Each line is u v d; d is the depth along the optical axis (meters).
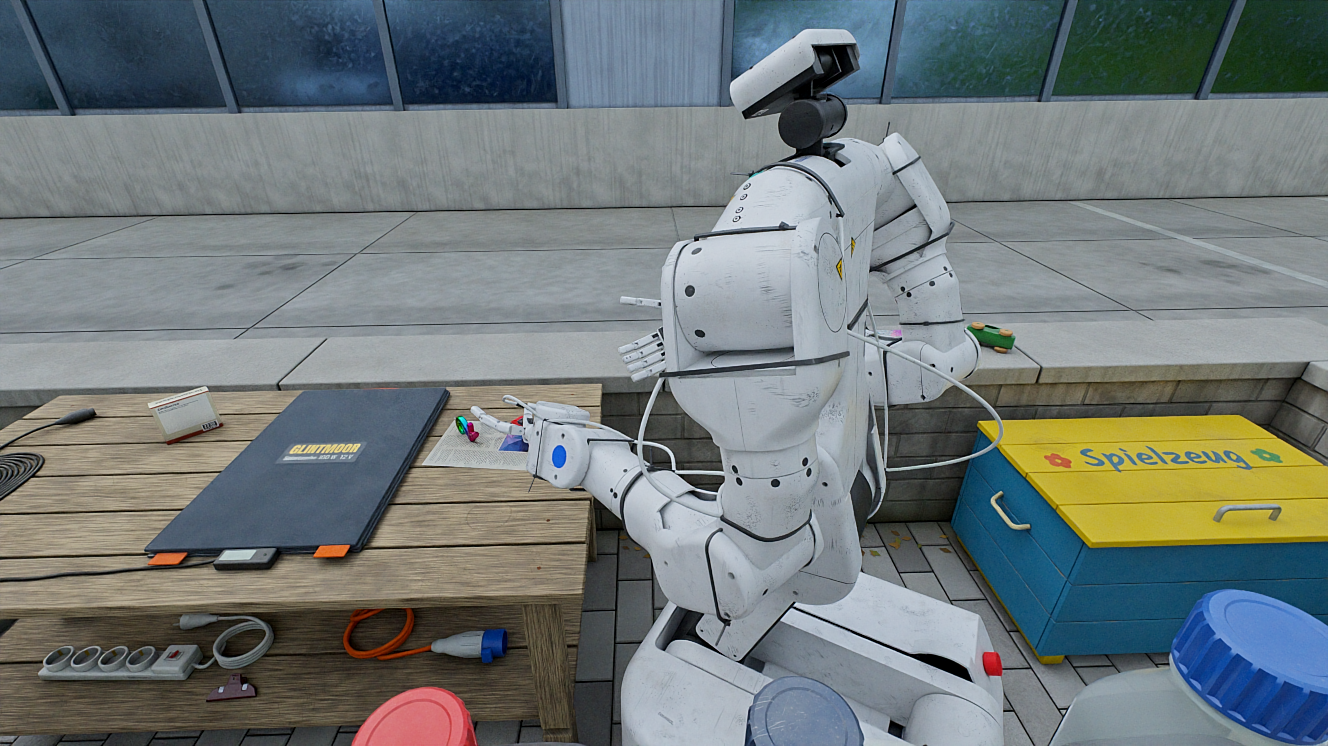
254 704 1.133
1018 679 1.363
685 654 1.014
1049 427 1.543
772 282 0.451
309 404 1.375
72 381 1.542
